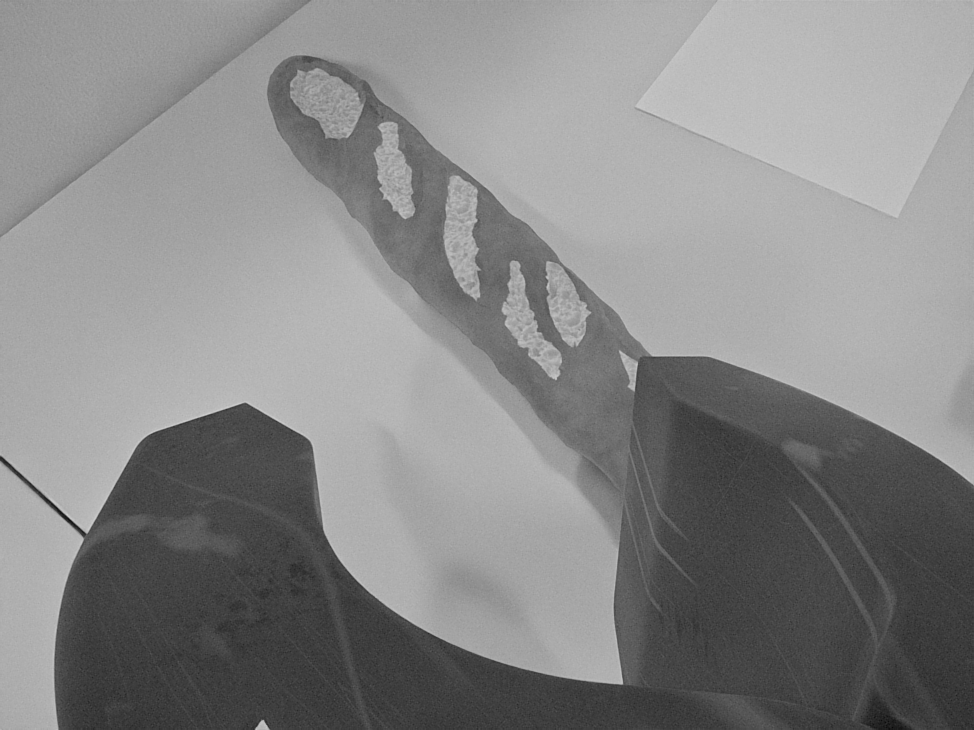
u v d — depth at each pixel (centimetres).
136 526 8.0
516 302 23.1
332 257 27.1
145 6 29.0
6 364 25.3
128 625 6.4
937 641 6.1
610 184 28.5
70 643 6.3
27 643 21.0
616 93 30.7
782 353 24.9
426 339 25.4
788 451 8.8
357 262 27.0
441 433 23.8
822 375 24.5
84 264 27.2
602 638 20.8
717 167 28.7
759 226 27.4
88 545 7.8
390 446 23.6
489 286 23.2
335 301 26.2
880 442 9.0
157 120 30.5
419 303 26.1
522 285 23.3
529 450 23.5
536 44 32.2
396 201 25.1
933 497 7.8
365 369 24.9
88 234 27.8
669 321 25.6
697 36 32.1
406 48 32.2
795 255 26.8
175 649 6.1
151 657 6.0
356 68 31.7
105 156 31.1
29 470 23.5
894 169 28.4
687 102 30.2
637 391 13.3
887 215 27.5
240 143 29.8
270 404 24.4
